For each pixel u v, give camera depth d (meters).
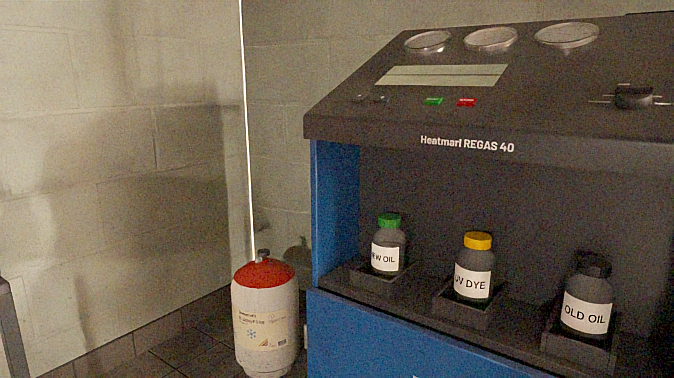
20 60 1.129
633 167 0.443
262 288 1.328
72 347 1.360
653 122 0.450
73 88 1.244
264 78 1.686
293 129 1.651
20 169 1.168
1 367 1.207
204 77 1.602
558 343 0.562
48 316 1.287
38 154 1.197
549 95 0.547
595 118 0.482
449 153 0.560
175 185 1.572
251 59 1.707
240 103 1.760
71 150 1.265
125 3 1.324
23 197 1.185
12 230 1.175
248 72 1.732
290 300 1.380
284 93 1.640
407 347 0.670
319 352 0.796
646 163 0.436
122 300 1.474
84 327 1.381
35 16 1.140
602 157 0.458
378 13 1.333
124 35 1.339
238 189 1.826
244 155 1.826
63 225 1.280
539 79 0.588
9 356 0.779
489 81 0.620
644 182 0.571
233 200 1.813
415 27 1.271
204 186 1.679
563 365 0.551
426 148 0.578
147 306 1.557
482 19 1.155
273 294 1.335
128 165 1.414
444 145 0.562
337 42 1.447
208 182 1.692
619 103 0.482
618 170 0.451
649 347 0.588
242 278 1.365
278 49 1.611
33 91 1.164
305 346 0.808
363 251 0.885
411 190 0.787
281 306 1.356
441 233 0.769
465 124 0.543
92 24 1.257
